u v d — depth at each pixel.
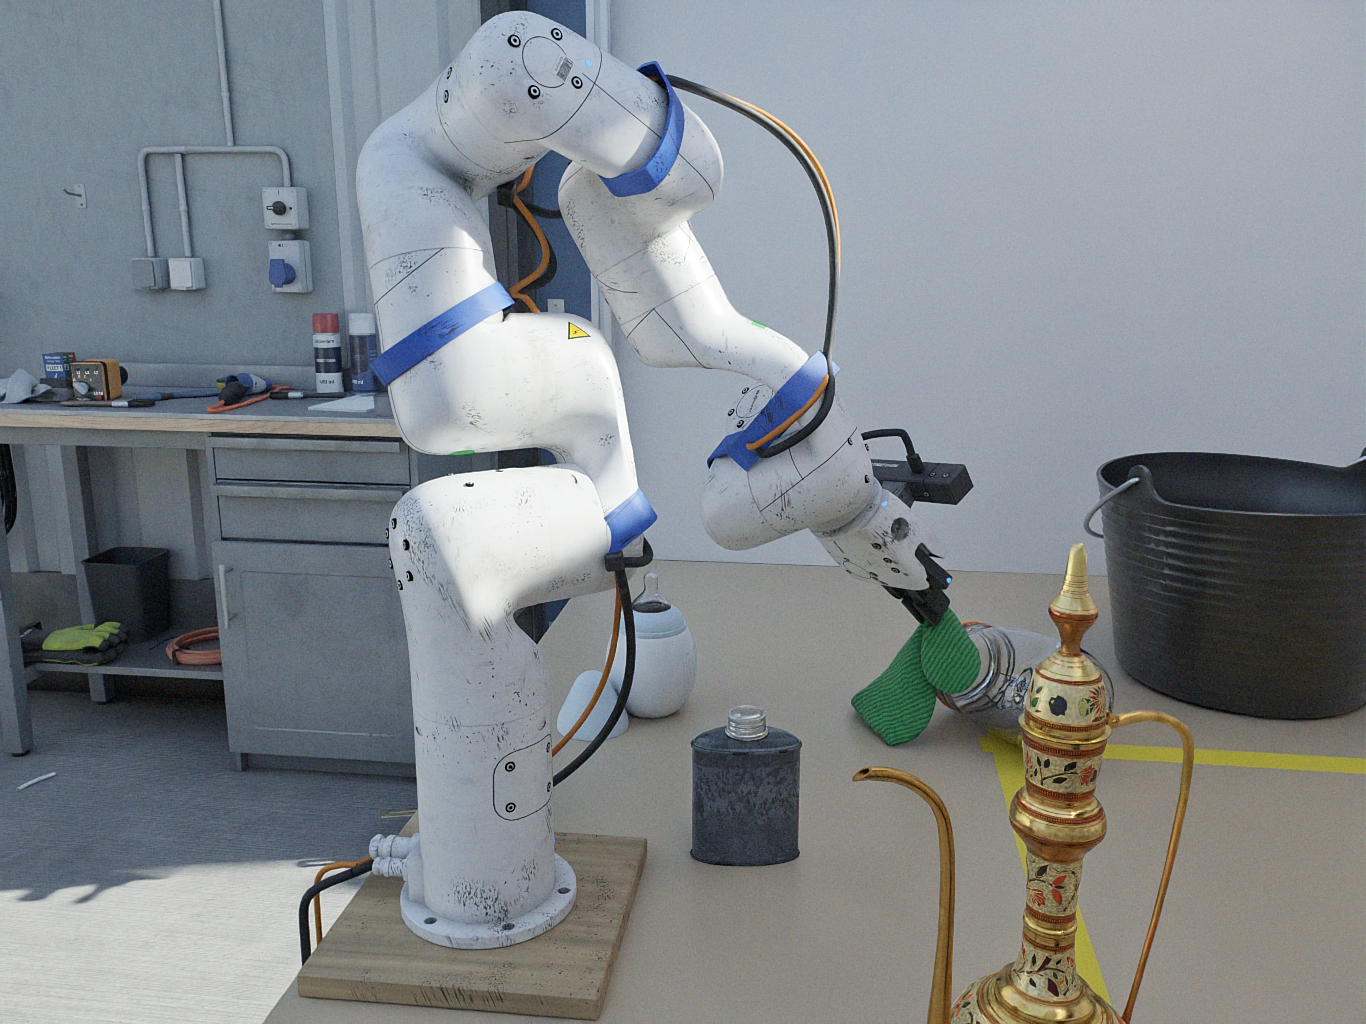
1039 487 1.680
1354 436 1.609
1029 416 1.660
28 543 3.218
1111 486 1.253
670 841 0.953
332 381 2.870
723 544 0.925
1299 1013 0.749
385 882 0.862
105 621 3.036
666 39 1.609
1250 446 1.630
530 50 0.731
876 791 1.039
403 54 2.760
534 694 0.779
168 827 2.544
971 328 1.643
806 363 0.863
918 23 1.563
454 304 0.750
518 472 0.778
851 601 1.578
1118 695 1.258
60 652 2.883
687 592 1.618
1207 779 1.065
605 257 0.856
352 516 2.609
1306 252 1.565
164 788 2.722
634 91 0.773
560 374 0.776
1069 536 1.691
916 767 1.086
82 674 3.279
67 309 3.034
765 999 0.758
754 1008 0.749
